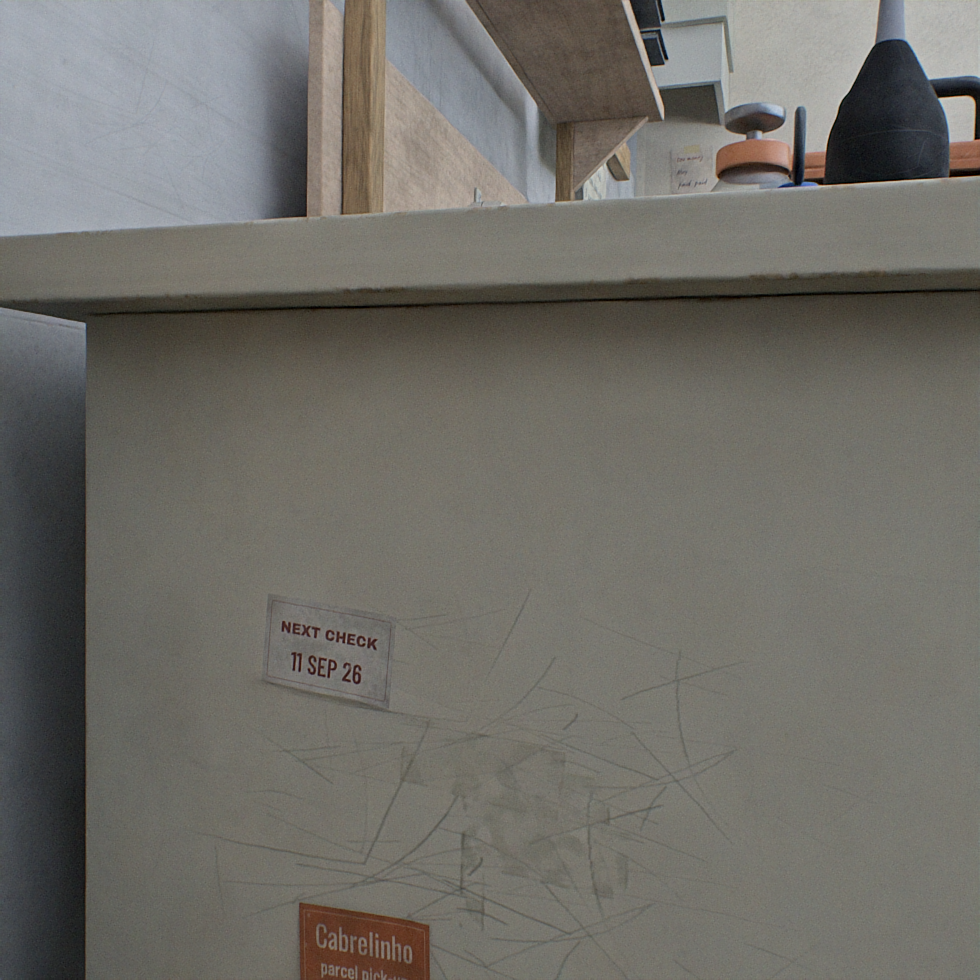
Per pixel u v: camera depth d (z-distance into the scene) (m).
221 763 0.411
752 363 0.335
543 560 0.362
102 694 0.430
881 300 0.321
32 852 0.498
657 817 0.351
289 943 0.403
